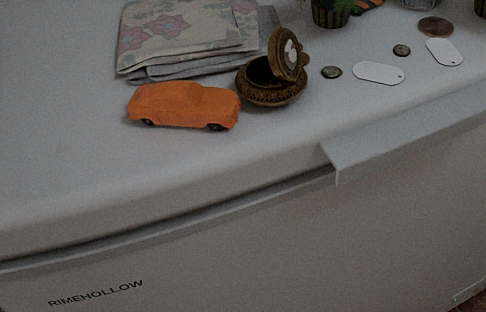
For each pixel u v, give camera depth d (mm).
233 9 515
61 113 381
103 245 347
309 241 483
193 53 442
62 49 460
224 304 481
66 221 307
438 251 688
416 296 777
